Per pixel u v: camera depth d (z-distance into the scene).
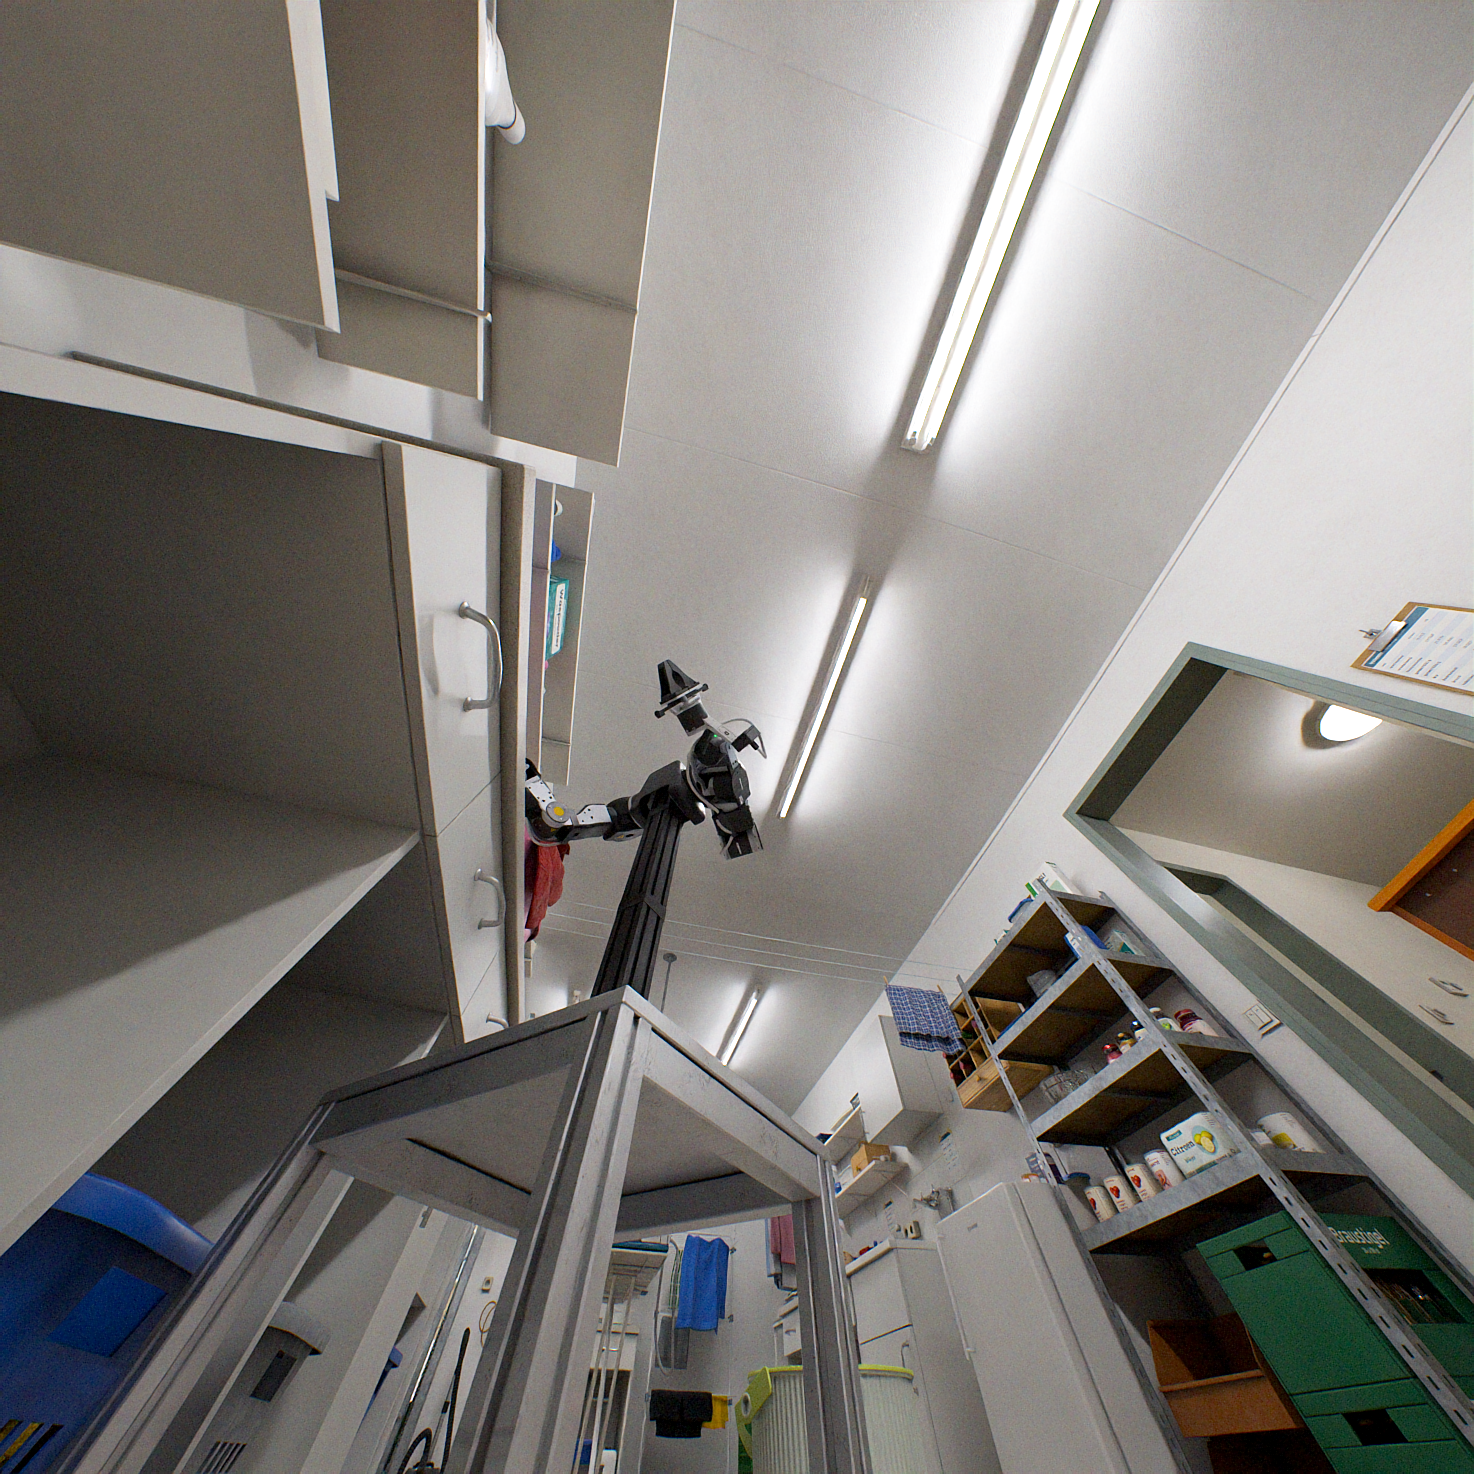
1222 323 1.623
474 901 0.711
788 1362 2.702
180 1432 0.369
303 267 0.344
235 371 0.601
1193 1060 1.446
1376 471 1.384
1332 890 2.826
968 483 1.913
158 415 0.212
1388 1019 1.808
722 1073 0.398
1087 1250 1.373
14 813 0.417
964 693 2.399
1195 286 1.573
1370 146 1.381
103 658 0.436
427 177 0.597
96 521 0.373
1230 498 1.833
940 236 1.525
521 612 0.594
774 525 2.008
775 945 3.422
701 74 1.340
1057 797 2.427
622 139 0.939
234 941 0.374
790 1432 0.682
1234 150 1.398
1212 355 1.671
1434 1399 0.746
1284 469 1.651
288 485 0.361
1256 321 1.616
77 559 0.388
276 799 0.523
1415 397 1.322
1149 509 1.947
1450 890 0.799
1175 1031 1.360
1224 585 1.792
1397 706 1.233
